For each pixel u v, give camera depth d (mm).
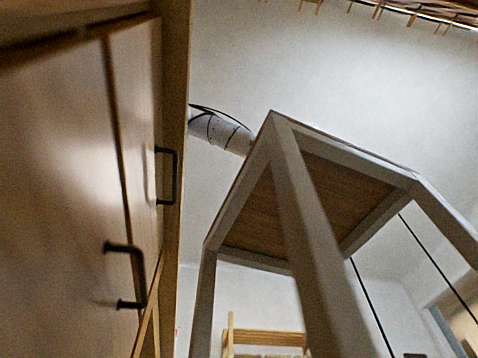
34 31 162
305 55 1958
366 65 2014
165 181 583
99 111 226
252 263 681
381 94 2160
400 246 3438
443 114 2286
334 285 194
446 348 3186
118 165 308
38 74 146
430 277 3515
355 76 2063
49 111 159
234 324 3037
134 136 332
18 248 148
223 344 2800
